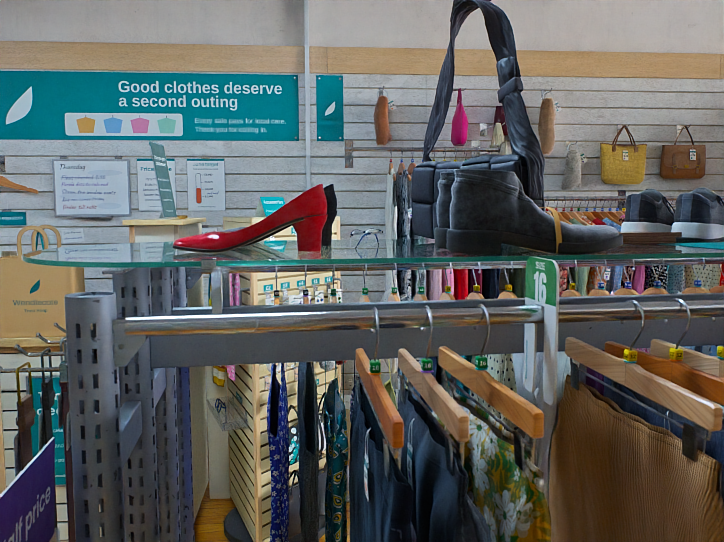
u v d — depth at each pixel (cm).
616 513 92.1
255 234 105.0
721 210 138.8
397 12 378.3
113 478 77.5
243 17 370.8
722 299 91.1
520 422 72.1
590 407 98.4
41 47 359.8
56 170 366.6
